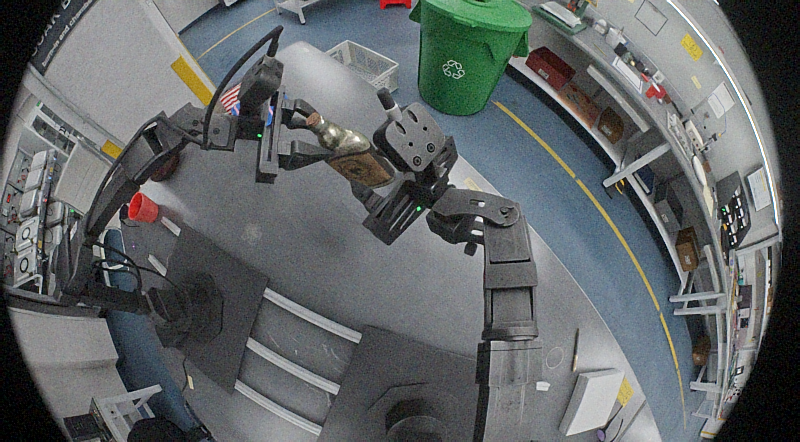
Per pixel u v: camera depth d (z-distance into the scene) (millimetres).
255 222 572
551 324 482
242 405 428
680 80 587
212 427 390
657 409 743
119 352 1030
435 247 547
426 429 336
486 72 1200
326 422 406
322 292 522
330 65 729
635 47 799
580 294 498
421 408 374
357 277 531
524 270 158
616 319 1184
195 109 194
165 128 174
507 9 887
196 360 436
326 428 401
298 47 778
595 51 839
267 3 2518
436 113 1667
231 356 448
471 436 385
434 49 1176
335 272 535
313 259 544
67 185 410
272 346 483
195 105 703
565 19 836
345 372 468
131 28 240
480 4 862
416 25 2049
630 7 579
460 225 216
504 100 1716
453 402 411
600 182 1502
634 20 638
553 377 438
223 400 427
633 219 1403
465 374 438
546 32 1472
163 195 607
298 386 455
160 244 557
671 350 966
